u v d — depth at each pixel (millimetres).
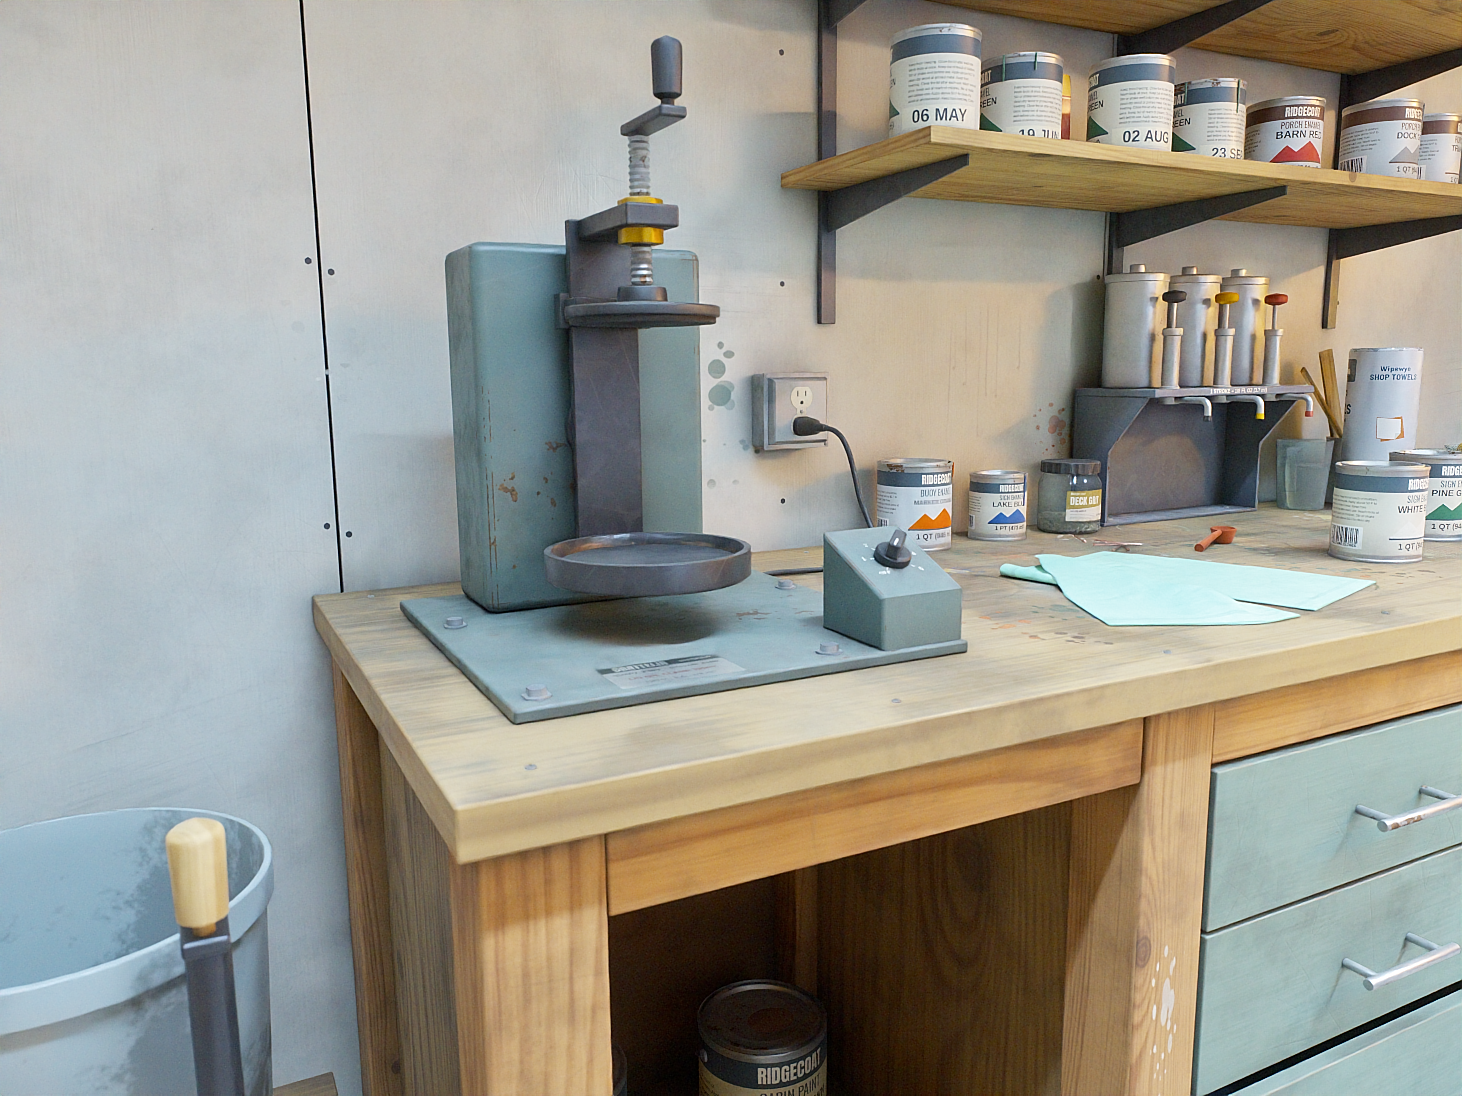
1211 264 1895
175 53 1148
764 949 1623
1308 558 1446
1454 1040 1232
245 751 1276
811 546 1589
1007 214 1677
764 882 1606
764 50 1454
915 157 1274
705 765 729
